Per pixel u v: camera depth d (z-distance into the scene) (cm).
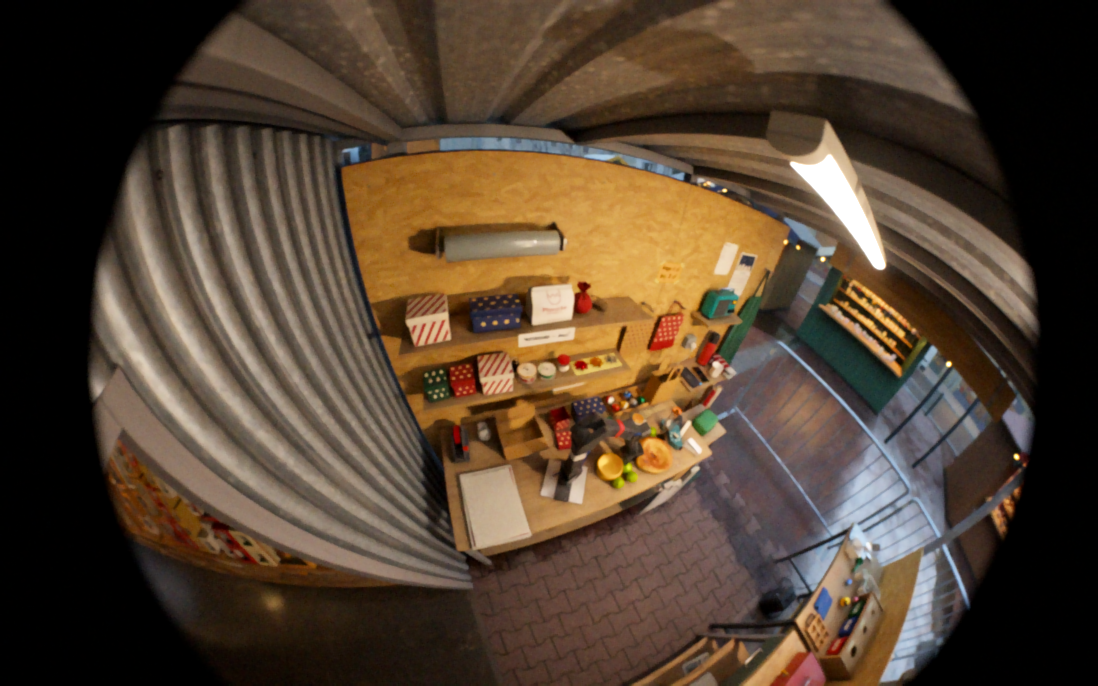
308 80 8.9
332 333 51.4
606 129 53.8
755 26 6.3
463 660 84.2
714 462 218.2
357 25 6.7
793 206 86.4
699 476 205.7
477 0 8.1
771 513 172.9
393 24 9.3
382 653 71.6
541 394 136.4
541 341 87.1
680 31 10.5
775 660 38.9
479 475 107.0
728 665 61.6
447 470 107.3
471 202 67.1
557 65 23.9
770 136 15.0
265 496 18.8
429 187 59.3
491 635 101.6
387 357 94.9
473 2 8.3
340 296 55.3
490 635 101.5
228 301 16.7
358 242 59.4
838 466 206.3
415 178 56.0
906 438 232.4
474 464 112.2
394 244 65.1
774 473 206.6
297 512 24.3
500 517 93.9
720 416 264.2
